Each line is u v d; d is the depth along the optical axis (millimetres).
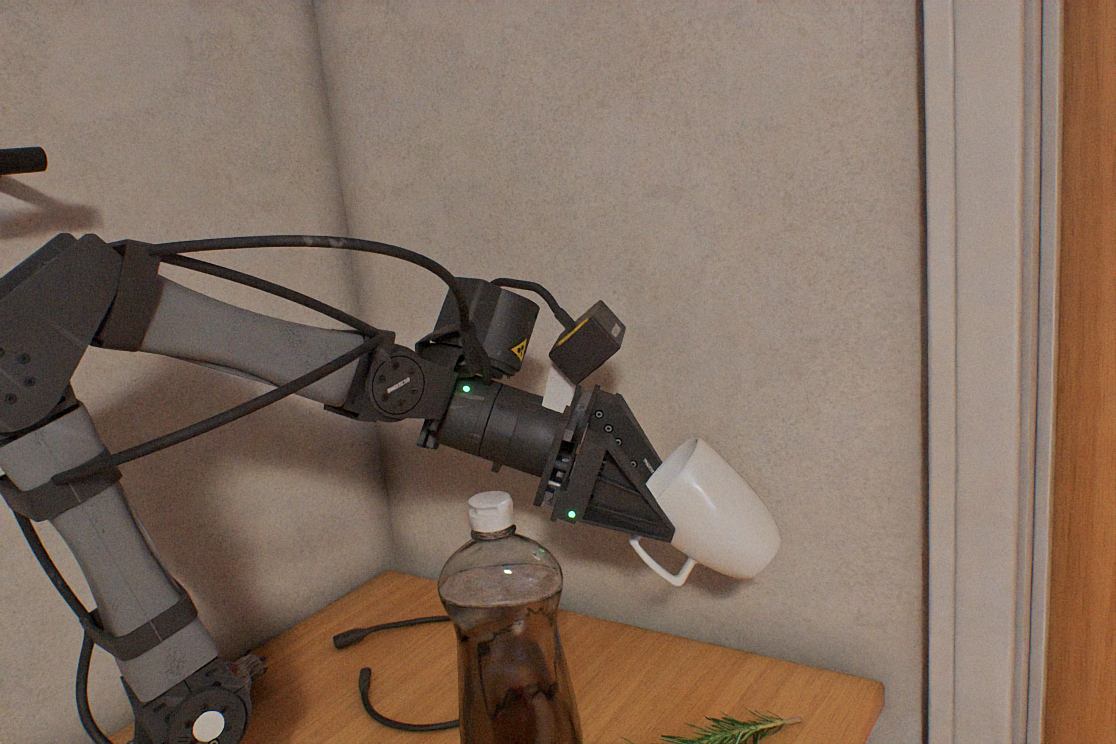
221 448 942
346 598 1073
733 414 854
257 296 970
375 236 1046
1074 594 791
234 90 933
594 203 880
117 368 845
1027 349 702
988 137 664
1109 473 752
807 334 796
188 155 894
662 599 951
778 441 835
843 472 808
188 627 603
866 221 745
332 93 1029
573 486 693
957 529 747
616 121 845
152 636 586
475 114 930
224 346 598
